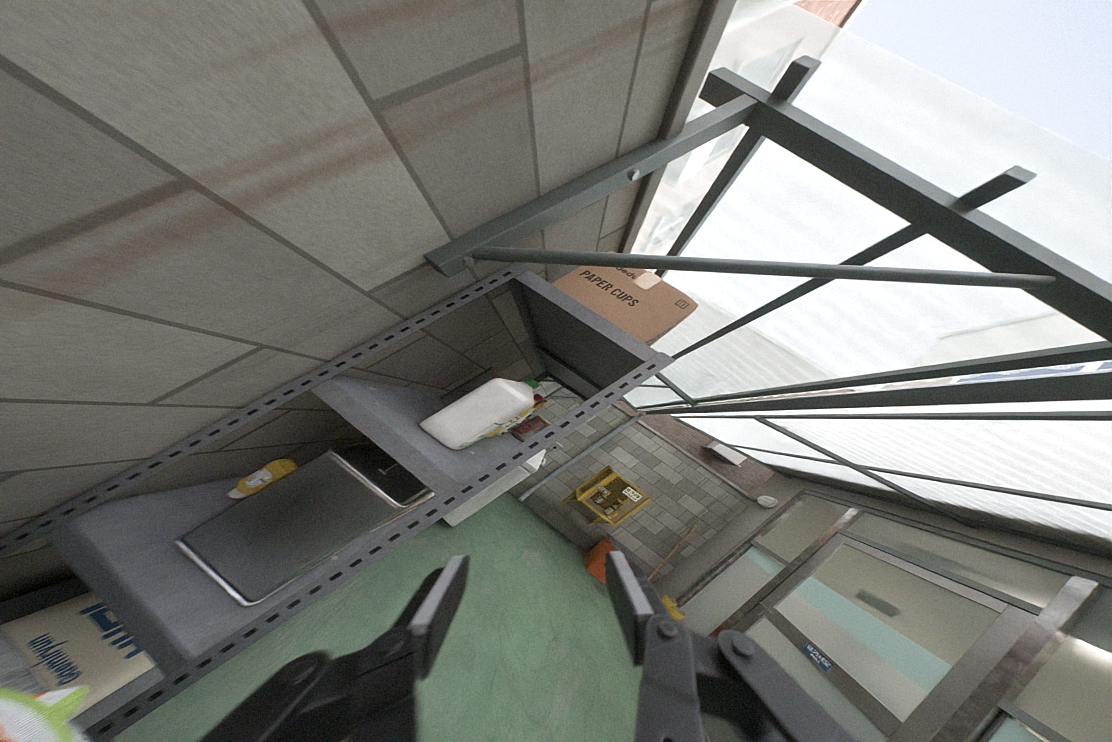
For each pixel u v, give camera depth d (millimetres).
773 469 3120
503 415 568
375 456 602
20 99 155
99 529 433
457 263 423
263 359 411
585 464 3198
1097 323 425
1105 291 405
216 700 655
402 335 502
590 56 305
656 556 2962
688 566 2831
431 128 278
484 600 1458
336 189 277
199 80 181
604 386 1062
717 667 66
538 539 2509
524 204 436
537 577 1959
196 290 284
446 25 223
